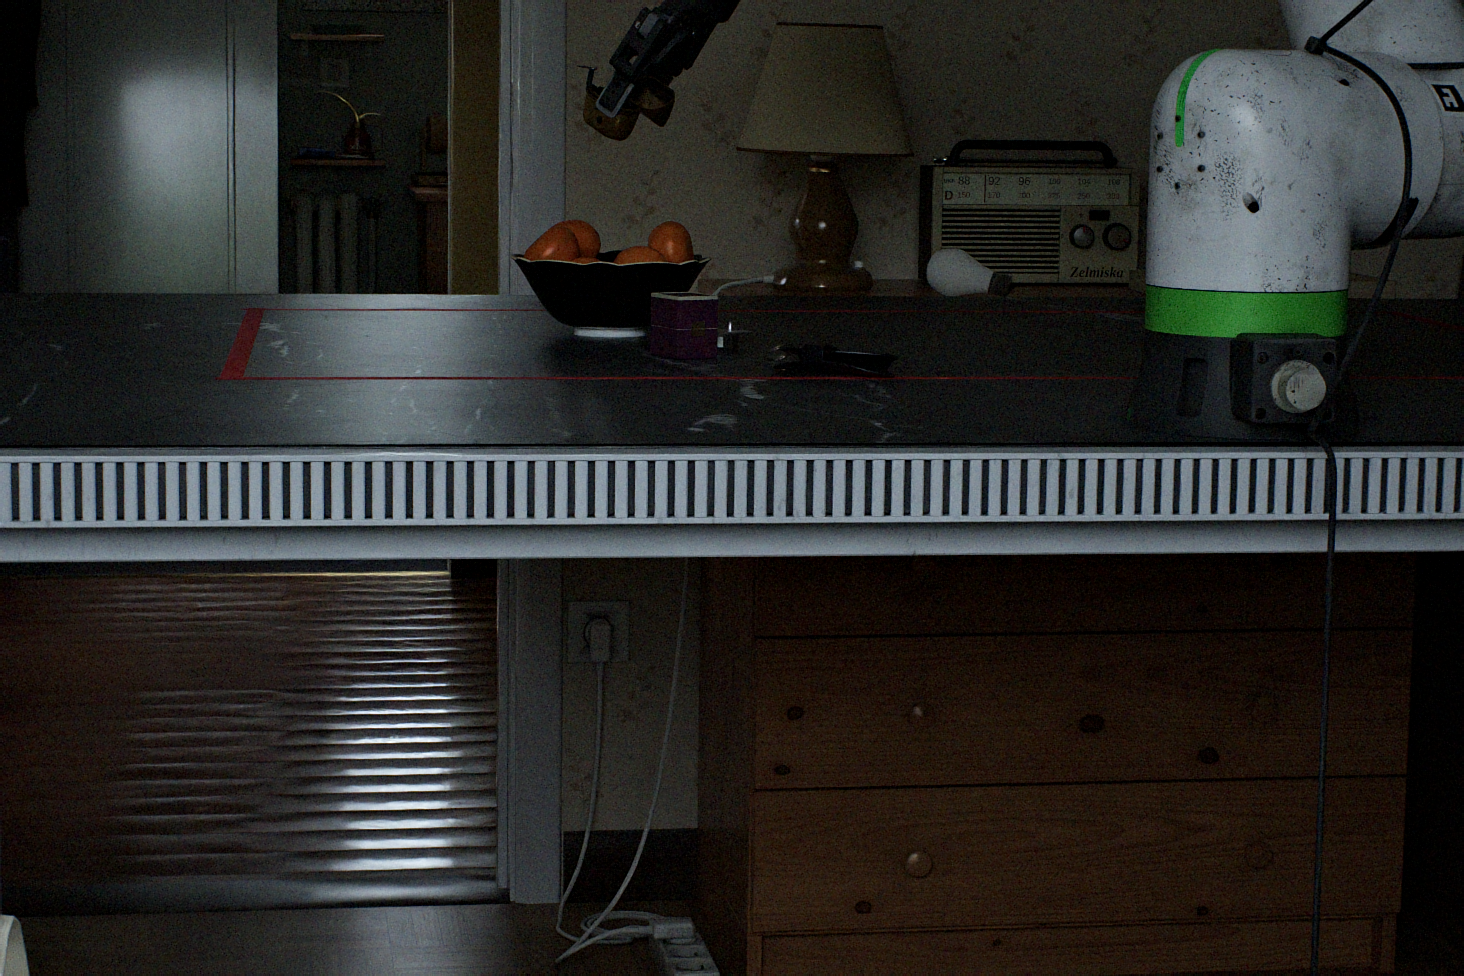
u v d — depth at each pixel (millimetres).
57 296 3063
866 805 3443
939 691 3439
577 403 2127
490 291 6266
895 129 3530
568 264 2612
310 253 8093
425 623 5796
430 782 4494
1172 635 3473
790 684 3411
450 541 1901
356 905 3817
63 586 6154
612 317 2644
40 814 4268
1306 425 1972
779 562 3390
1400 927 3789
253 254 8066
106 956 3588
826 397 2190
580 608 3806
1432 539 1989
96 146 7994
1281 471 1927
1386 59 2049
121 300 3021
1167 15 3832
